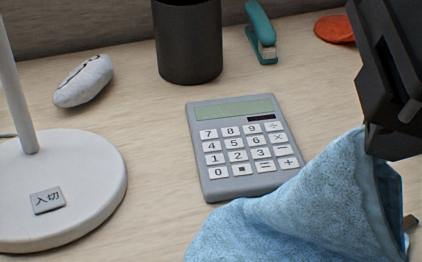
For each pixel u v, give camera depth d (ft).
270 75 2.118
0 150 1.708
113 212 1.546
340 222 1.059
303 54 2.242
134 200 1.583
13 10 2.187
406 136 0.788
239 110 1.860
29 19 2.227
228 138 1.741
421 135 0.752
